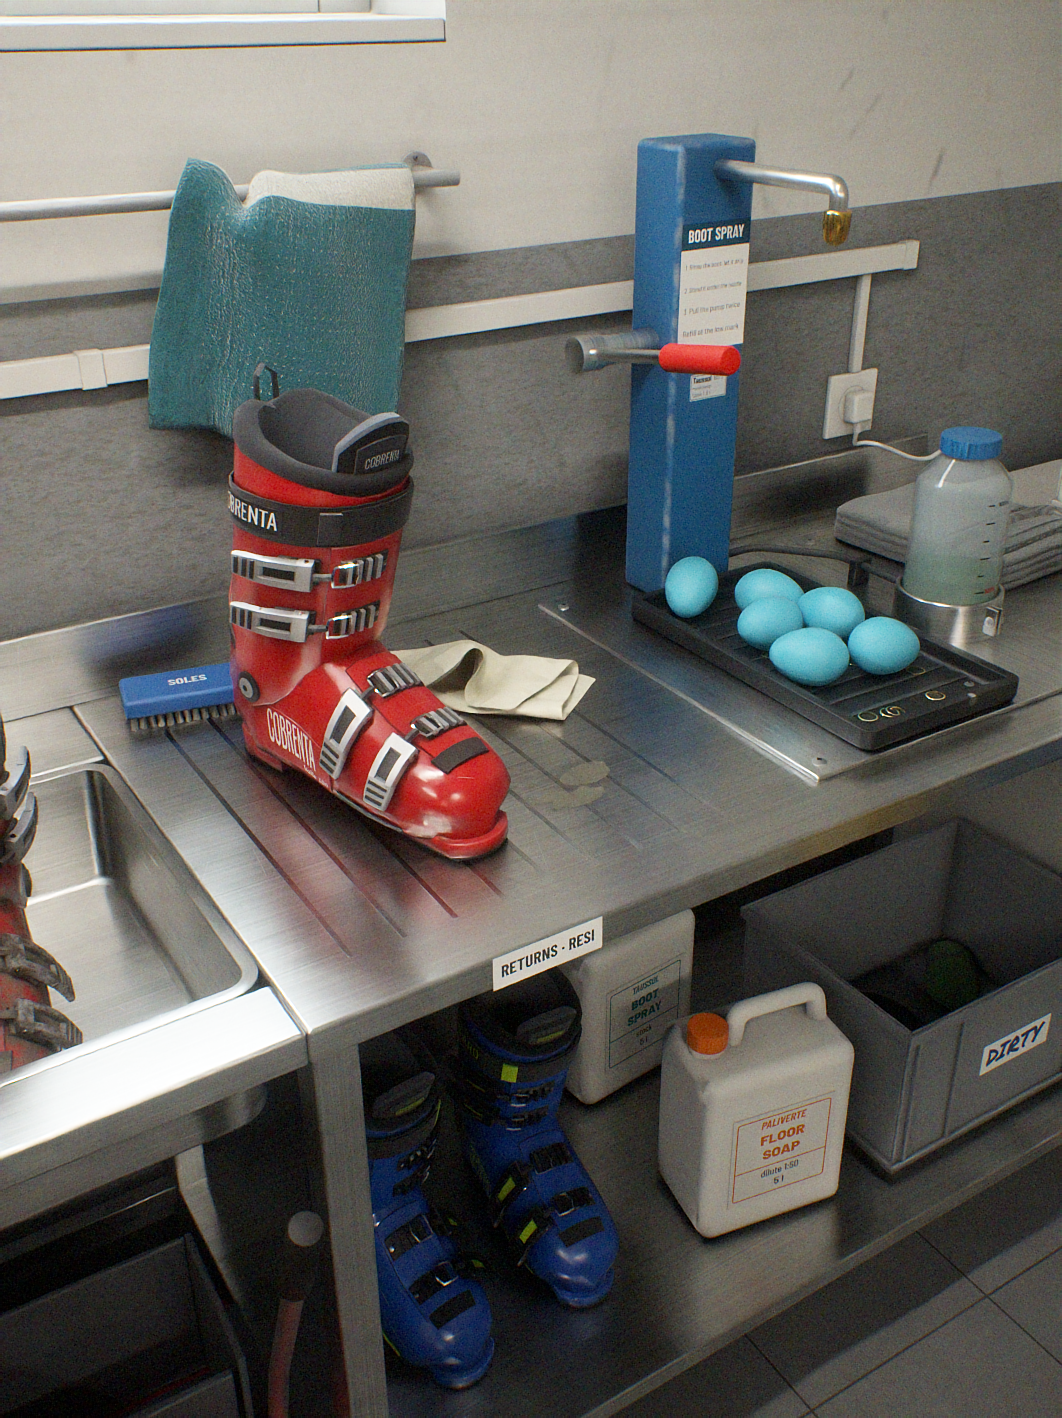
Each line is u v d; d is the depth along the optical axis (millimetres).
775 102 1605
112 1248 1752
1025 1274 1813
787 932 1843
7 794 1017
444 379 1513
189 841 1172
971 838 1941
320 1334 1479
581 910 1080
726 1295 1518
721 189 1411
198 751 1311
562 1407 1402
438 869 1132
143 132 1251
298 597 1121
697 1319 1491
